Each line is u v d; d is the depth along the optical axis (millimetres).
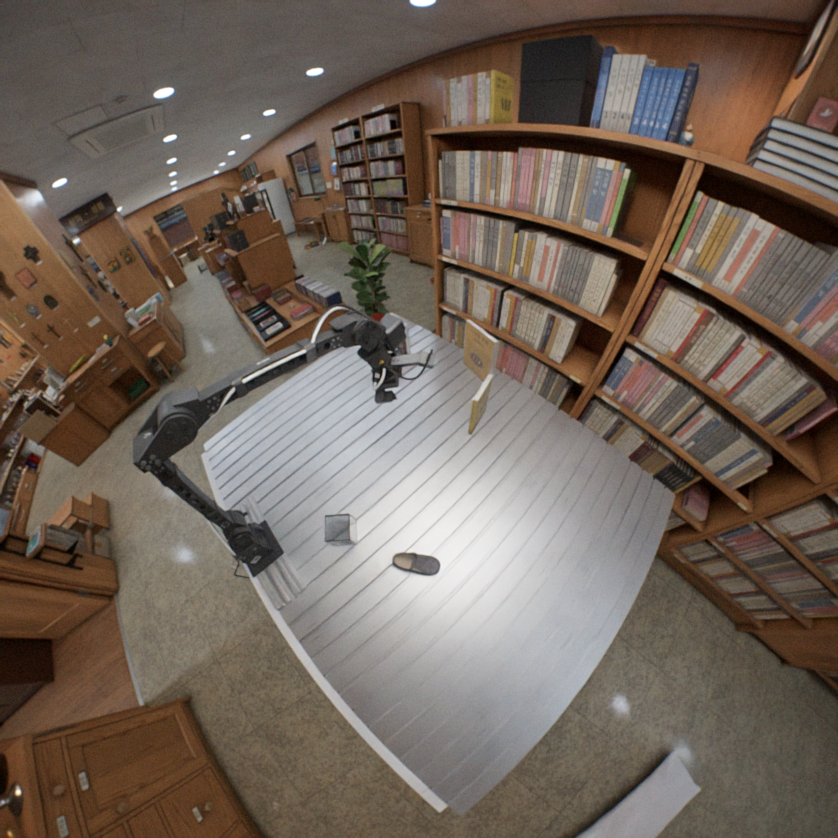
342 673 514
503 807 507
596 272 684
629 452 986
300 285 2350
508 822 455
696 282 444
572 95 375
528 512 750
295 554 718
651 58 575
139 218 5081
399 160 2586
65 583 762
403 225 3317
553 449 867
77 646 797
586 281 735
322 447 943
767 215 284
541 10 602
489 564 673
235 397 396
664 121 274
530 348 1114
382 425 981
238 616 1119
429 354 570
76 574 859
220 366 2497
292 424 1017
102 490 1627
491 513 761
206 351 2748
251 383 425
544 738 693
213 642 1011
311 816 489
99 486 1655
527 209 709
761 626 591
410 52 1298
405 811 528
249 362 2457
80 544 1041
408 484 839
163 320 2494
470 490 823
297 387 1141
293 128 3400
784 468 479
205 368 2523
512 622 573
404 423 979
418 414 999
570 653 494
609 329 757
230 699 827
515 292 1030
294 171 4578
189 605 1126
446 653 540
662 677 731
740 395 487
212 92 1165
